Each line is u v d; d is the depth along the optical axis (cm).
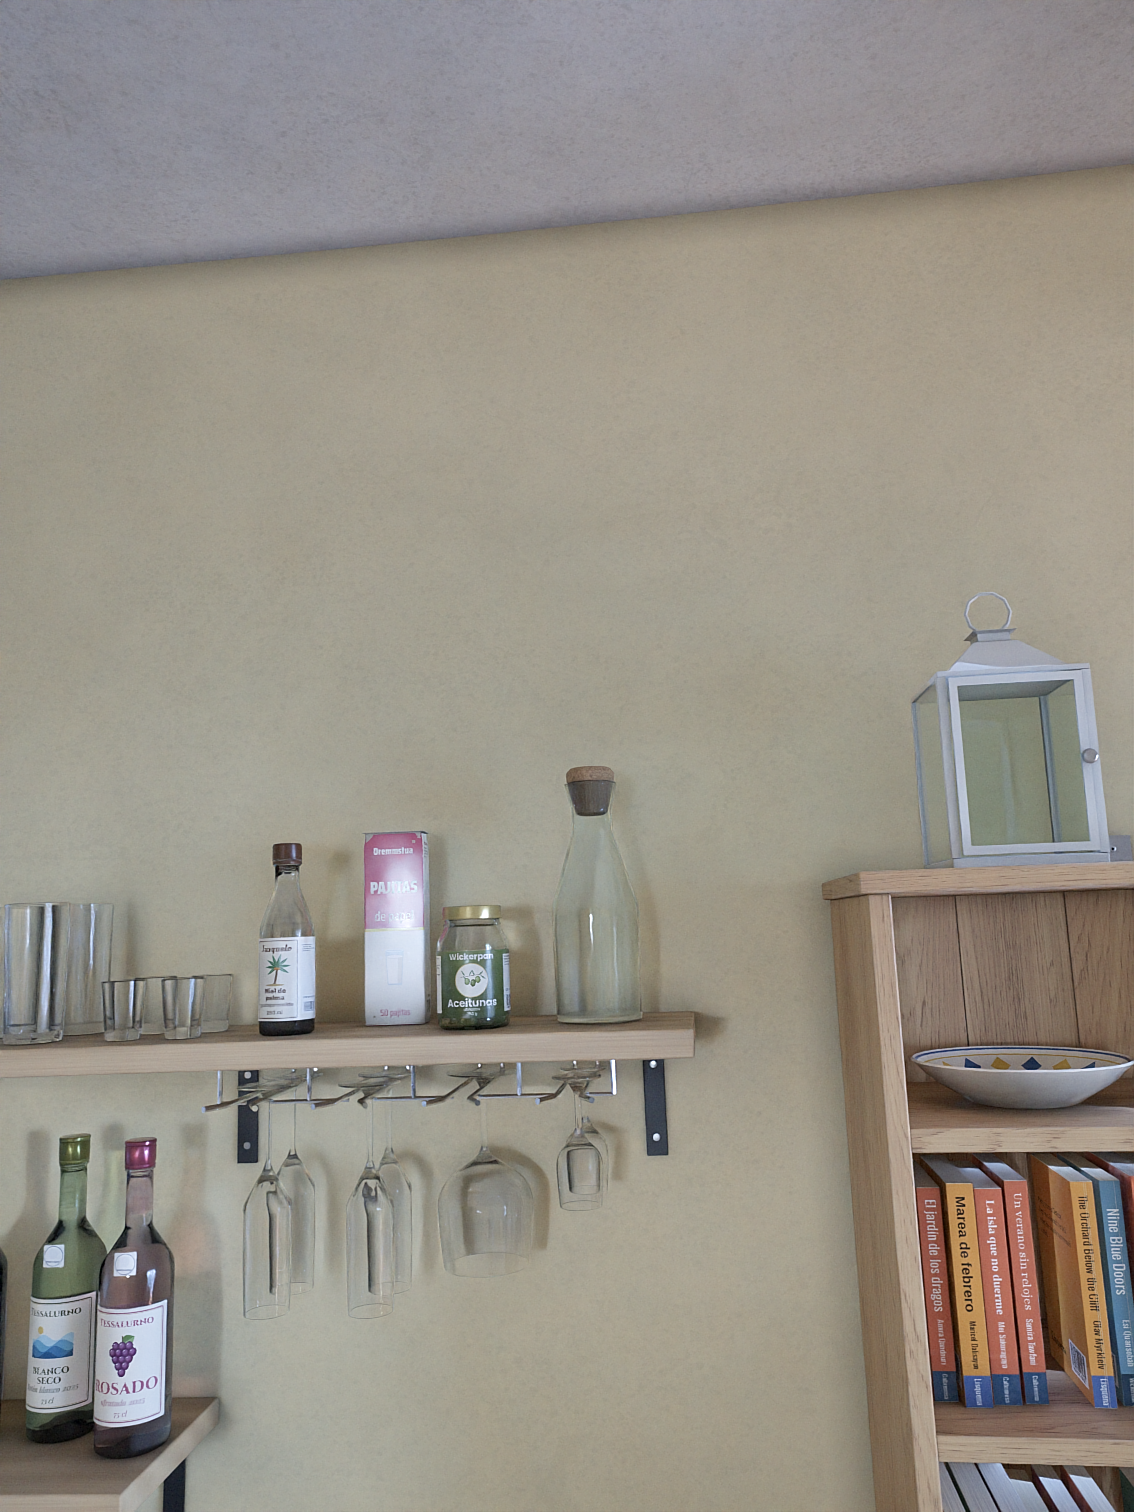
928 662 135.2
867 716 135.1
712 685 137.6
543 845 137.2
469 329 147.7
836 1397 125.2
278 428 148.7
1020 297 140.2
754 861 134.2
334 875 139.5
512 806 138.3
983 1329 101.3
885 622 136.4
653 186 141.0
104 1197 137.0
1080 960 126.4
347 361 148.9
